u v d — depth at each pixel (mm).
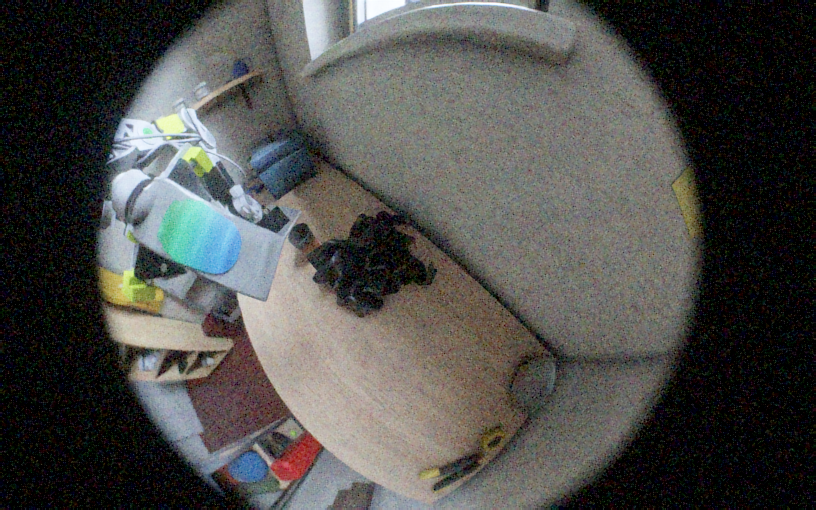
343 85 188
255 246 79
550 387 125
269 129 436
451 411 162
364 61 121
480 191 186
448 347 237
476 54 54
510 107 80
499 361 211
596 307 84
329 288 287
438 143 180
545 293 175
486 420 138
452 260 331
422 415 161
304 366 197
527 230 157
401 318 266
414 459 94
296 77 234
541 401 114
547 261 149
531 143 90
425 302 283
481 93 88
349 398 175
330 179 472
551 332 191
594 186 55
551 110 51
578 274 107
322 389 177
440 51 69
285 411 499
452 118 136
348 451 98
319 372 196
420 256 333
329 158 535
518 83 55
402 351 233
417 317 268
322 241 343
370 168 364
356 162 395
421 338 247
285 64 191
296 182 446
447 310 275
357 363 216
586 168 54
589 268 89
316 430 118
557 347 185
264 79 213
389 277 281
